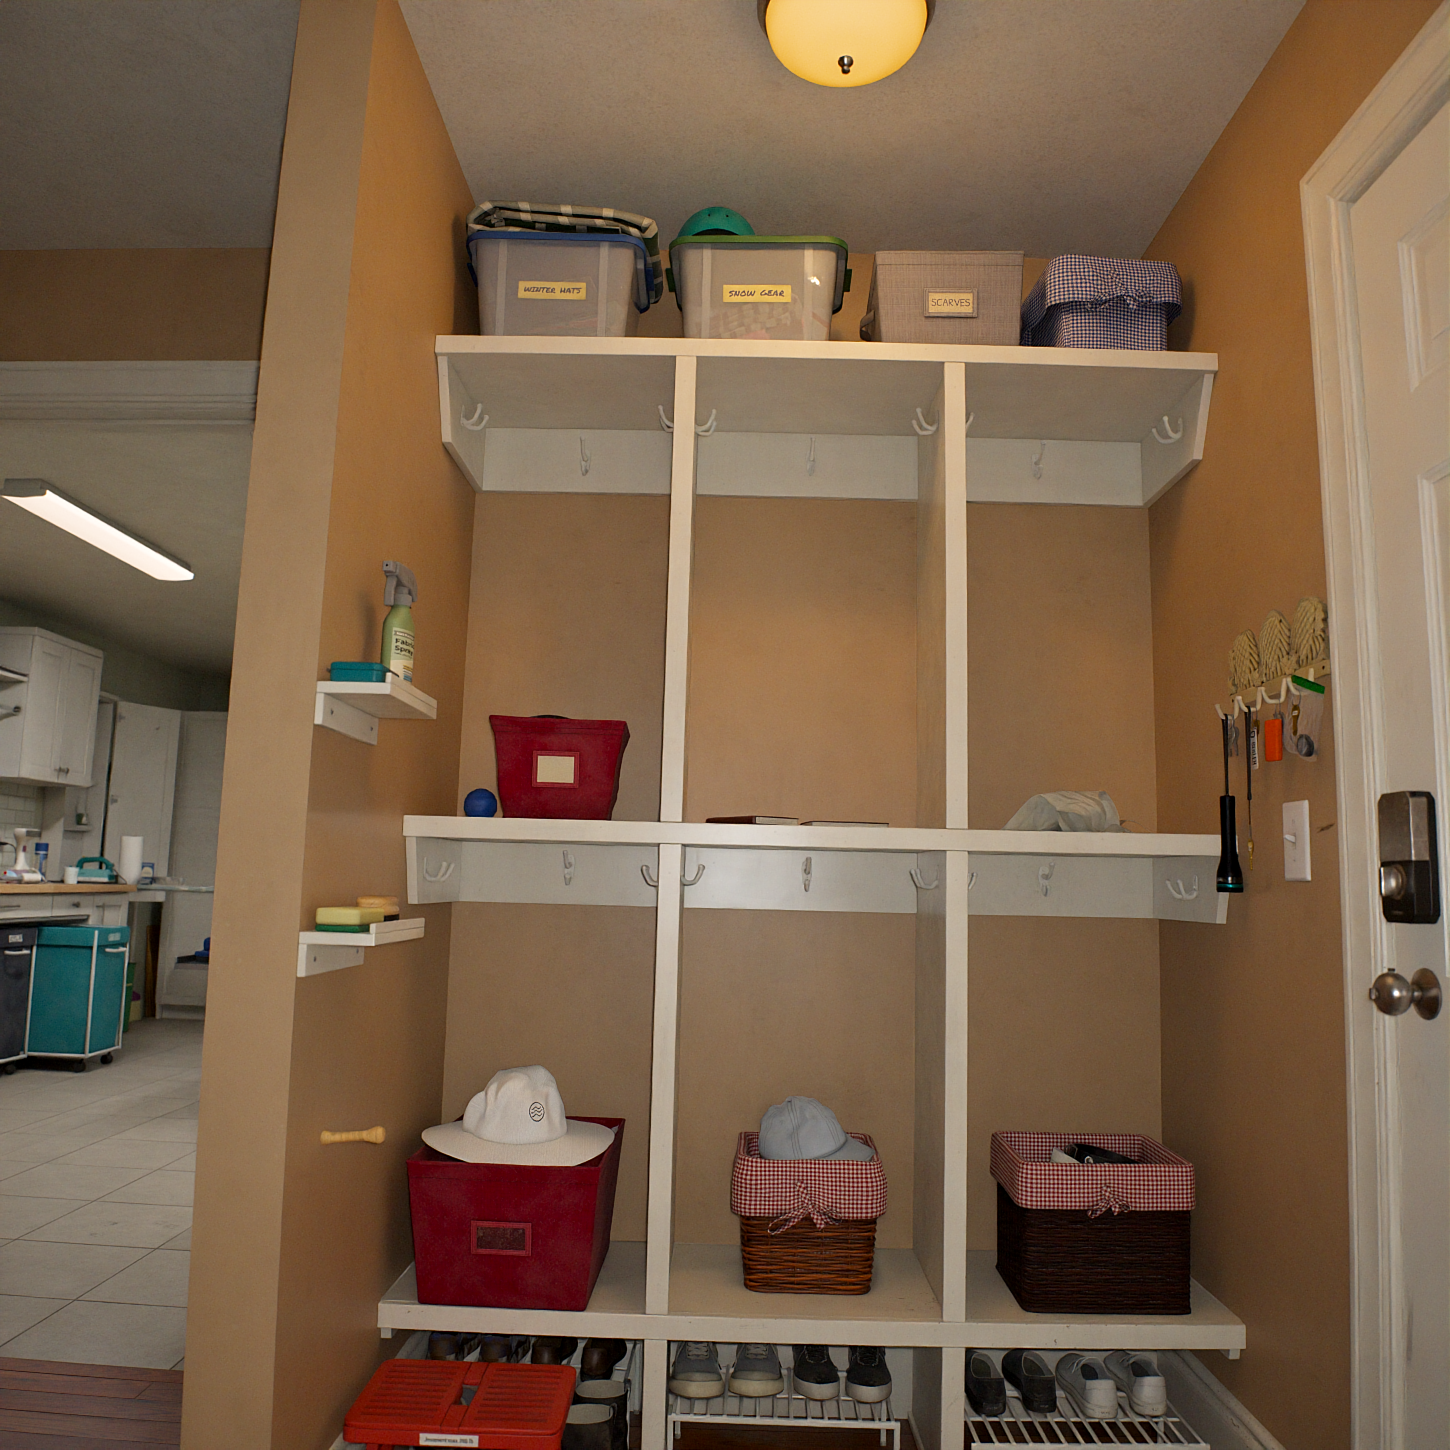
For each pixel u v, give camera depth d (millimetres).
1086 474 2466
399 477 1935
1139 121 2072
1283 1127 1781
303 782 1557
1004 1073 2316
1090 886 2346
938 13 1826
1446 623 1410
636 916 2367
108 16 1852
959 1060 1940
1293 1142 1746
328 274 1659
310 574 1597
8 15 1844
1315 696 1671
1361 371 1604
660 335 2540
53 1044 5566
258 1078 1504
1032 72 1955
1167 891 2261
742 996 2343
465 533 2413
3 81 2009
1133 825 2381
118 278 2576
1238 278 2021
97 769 7016
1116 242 2478
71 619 6624
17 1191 3509
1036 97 2020
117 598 6072
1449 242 1393
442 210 2148
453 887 2305
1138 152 2163
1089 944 2349
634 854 2365
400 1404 1690
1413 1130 1429
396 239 1872
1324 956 1676
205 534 4861
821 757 2408
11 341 2558
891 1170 2292
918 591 2432
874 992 2341
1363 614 1573
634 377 2228
